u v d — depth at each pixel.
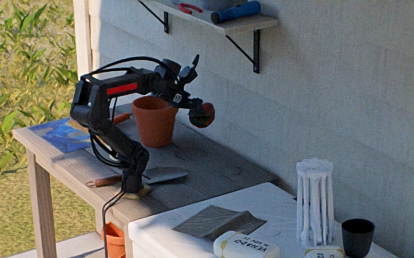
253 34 3.136
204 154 3.353
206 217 2.860
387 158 2.772
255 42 3.138
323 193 2.589
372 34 2.681
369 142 2.807
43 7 7.650
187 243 2.721
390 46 2.632
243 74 3.265
